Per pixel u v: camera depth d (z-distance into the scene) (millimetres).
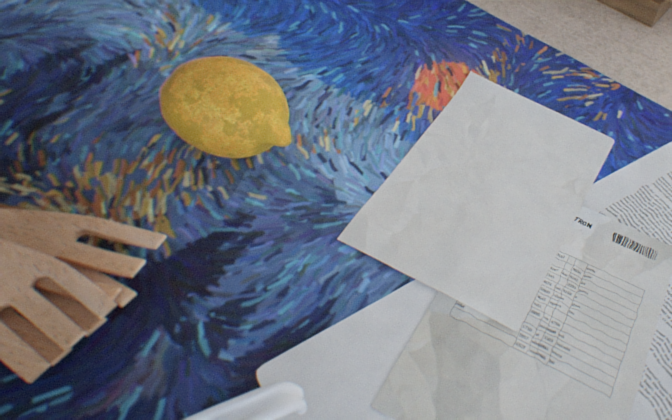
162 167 507
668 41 695
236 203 493
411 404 412
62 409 390
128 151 513
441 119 576
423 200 515
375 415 406
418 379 422
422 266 474
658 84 647
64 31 588
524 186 537
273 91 495
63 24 594
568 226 515
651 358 453
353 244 480
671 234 525
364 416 404
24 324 412
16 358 391
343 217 496
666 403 433
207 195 495
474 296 463
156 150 516
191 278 450
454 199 520
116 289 419
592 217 524
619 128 598
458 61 631
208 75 479
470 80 607
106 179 494
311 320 440
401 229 493
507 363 436
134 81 560
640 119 609
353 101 578
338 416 403
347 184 517
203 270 455
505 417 414
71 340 394
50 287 421
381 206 505
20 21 589
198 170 509
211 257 462
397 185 522
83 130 521
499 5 699
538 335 451
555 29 684
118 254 438
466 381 425
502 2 704
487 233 501
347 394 412
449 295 461
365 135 553
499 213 515
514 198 527
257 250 470
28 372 385
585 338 455
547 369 436
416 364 428
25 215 449
